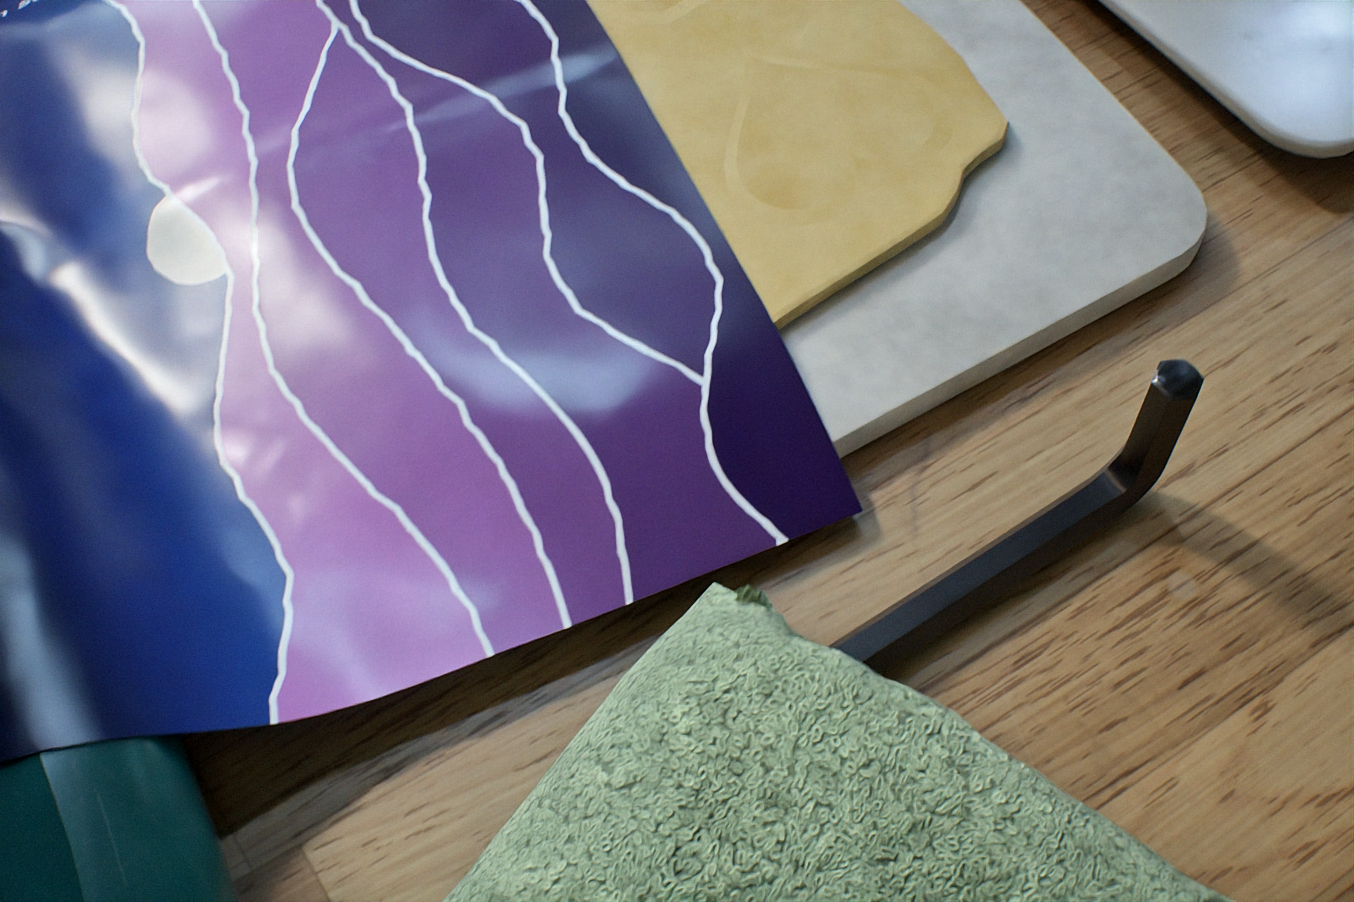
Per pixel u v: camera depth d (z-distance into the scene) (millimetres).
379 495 374
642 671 327
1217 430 390
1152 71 446
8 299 404
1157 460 363
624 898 298
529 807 318
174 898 311
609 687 364
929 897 299
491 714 361
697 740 311
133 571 356
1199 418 391
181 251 410
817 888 300
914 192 406
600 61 428
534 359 384
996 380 399
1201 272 412
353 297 395
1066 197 411
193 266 407
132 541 362
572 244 401
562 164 413
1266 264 413
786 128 417
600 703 362
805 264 396
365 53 434
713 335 386
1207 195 424
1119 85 443
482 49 433
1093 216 408
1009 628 367
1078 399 395
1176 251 402
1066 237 405
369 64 432
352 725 361
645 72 428
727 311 389
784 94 423
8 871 309
